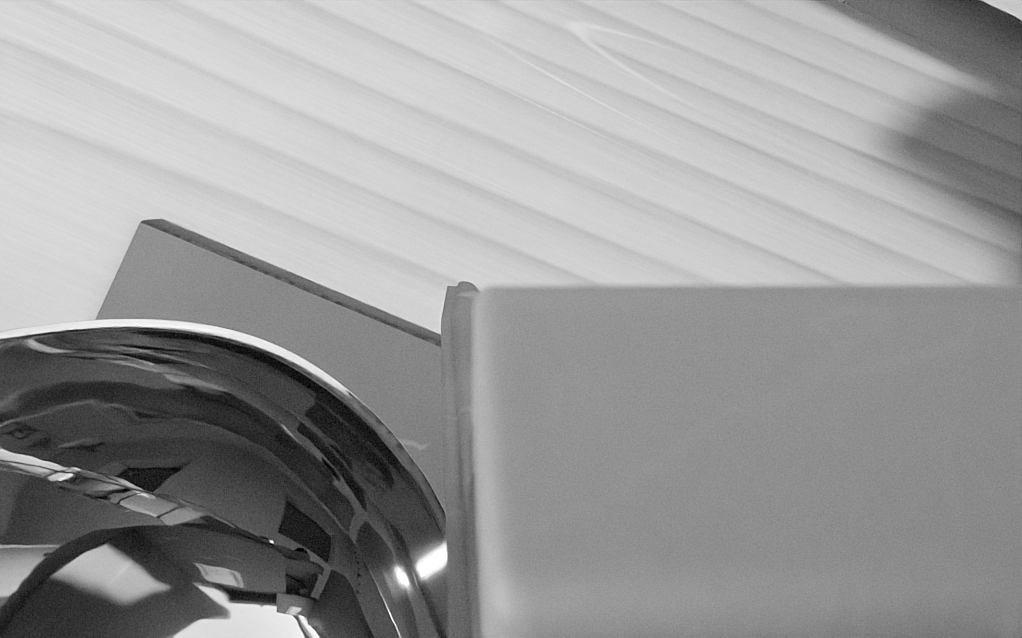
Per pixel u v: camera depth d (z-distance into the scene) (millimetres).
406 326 259
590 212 262
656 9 264
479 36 261
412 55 260
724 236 264
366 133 259
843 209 267
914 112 268
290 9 258
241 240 256
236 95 257
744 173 265
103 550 157
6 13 253
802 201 266
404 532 154
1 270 252
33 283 253
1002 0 286
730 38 265
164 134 255
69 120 254
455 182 260
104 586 157
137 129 255
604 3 263
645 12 264
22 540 152
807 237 266
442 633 151
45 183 253
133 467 157
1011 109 270
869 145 267
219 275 253
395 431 256
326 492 161
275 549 163
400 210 259
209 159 256
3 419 147
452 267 260
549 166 262
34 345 141
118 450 156
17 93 253
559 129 262
